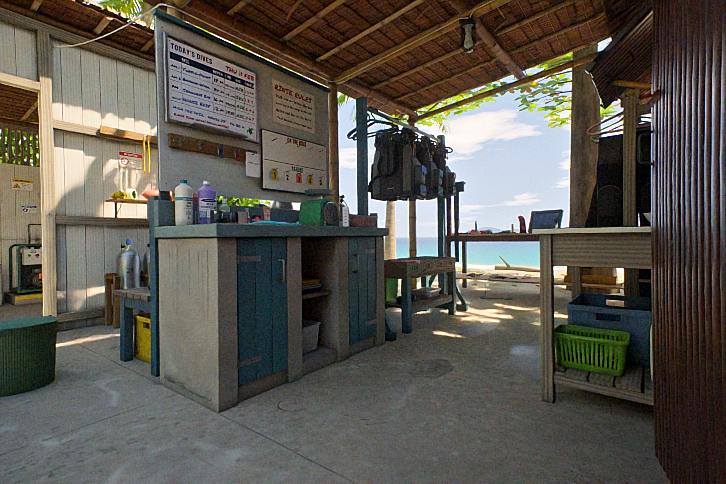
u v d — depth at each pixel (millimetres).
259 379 1843
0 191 4860
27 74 3076
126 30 3442
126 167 3619
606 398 1767
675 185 1067
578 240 1646
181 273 1842
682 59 1017
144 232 3739
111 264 3516
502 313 3693
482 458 1296
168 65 1994
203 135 2155
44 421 1622
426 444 1382
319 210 2279
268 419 1586
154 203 1967
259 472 1233
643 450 1349
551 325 1707
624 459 1294
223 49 2261
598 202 2547
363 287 2482
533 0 2580
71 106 3293
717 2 820
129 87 3648
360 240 2459
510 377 2025
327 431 1481
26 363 1935
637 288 2627
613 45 1466
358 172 2898
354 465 1261
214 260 1657
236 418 1601
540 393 1821
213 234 1623
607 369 1657
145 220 3688
